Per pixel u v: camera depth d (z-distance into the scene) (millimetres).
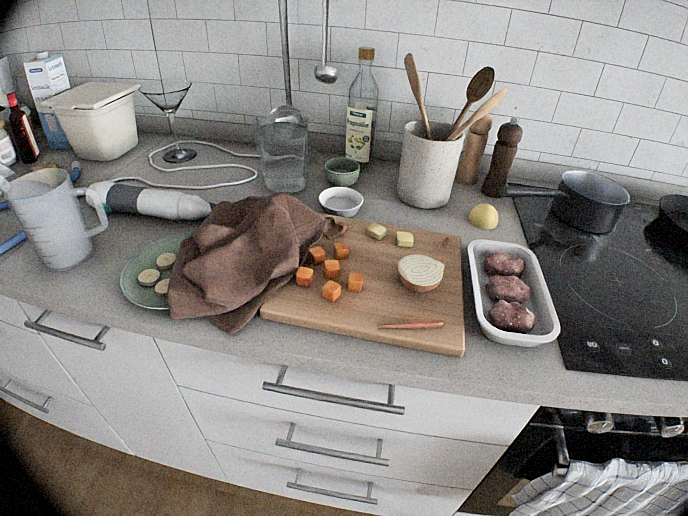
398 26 759
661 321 541
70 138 801
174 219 647
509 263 589
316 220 600
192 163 855
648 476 494
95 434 930
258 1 765
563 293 582
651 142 811
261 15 781
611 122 802
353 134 828
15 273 523
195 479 1067
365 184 831
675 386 449
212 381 601
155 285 530
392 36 773
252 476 873
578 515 576
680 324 537
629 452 566
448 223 728
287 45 757
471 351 486
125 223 652
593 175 793
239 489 1060
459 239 654
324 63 754
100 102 743
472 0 709
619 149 835
